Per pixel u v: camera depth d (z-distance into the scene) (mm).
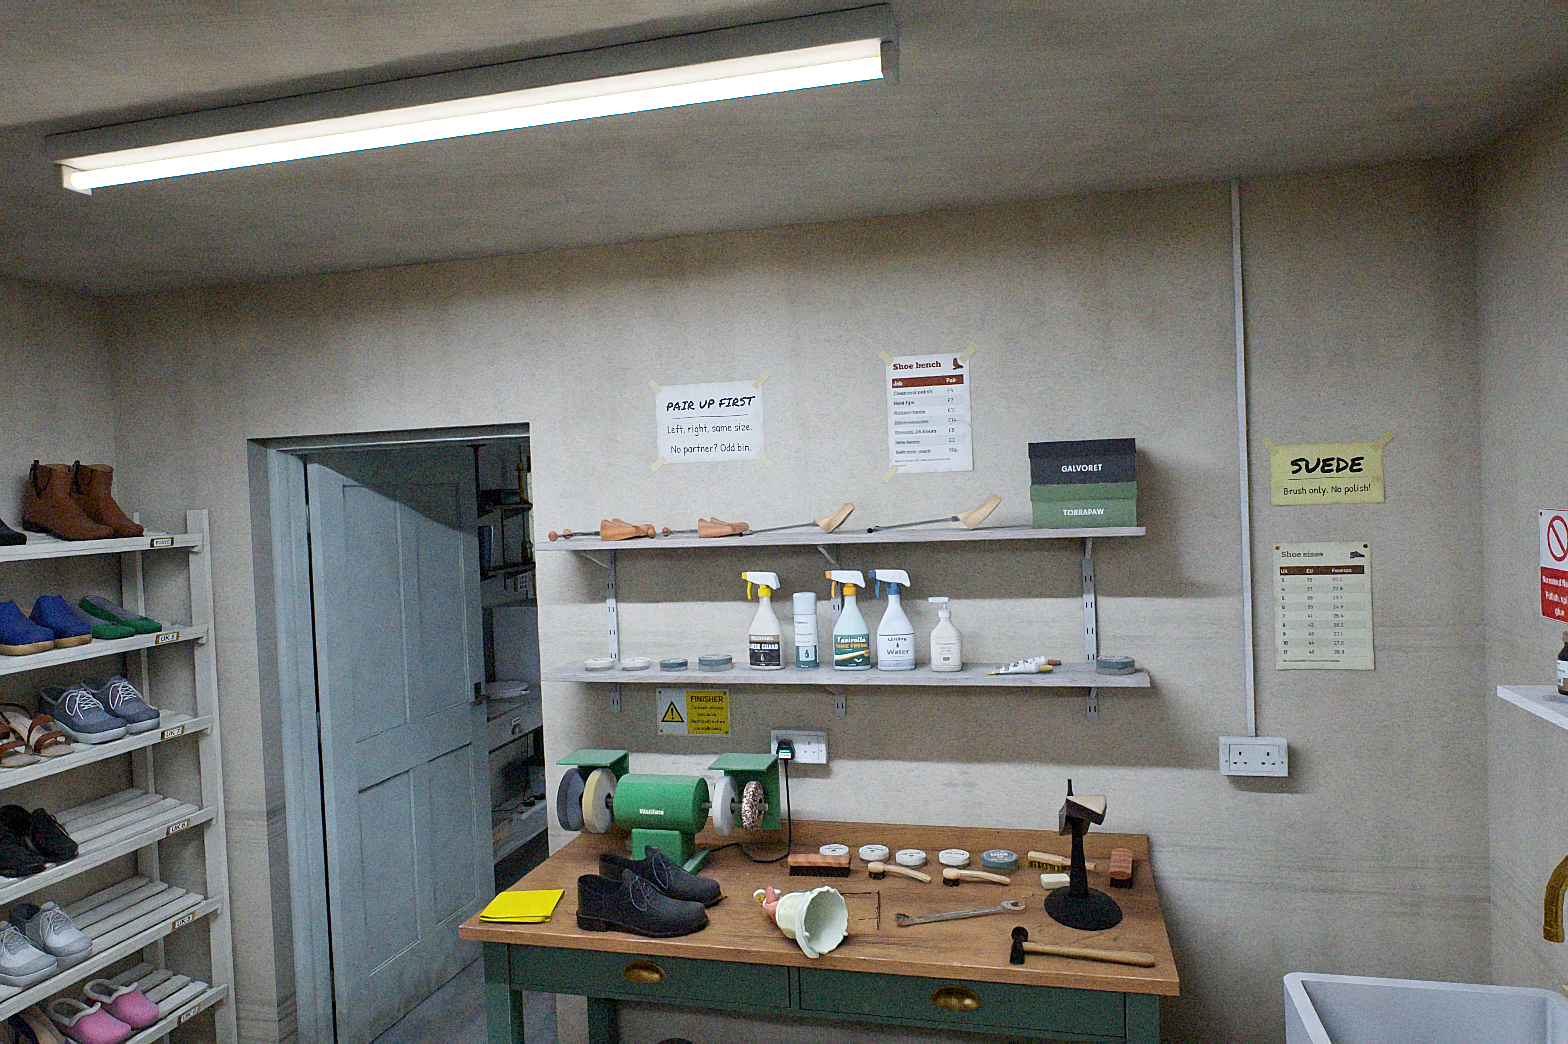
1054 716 2524
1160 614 2455
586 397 2802
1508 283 2111
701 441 2723
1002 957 1994
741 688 2720
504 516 5456
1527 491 2059
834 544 2608
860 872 2460
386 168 2064
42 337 2978
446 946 3818
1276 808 2405
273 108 1682
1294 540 2377
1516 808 2155
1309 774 2386
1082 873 2204
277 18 1407
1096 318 2469
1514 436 2109
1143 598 2464
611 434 2787
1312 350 2355
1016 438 2524
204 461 3118
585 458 2808
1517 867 2158
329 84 1637
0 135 1794
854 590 2515
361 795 3422
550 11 1421
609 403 2786
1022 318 2512
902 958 2007
